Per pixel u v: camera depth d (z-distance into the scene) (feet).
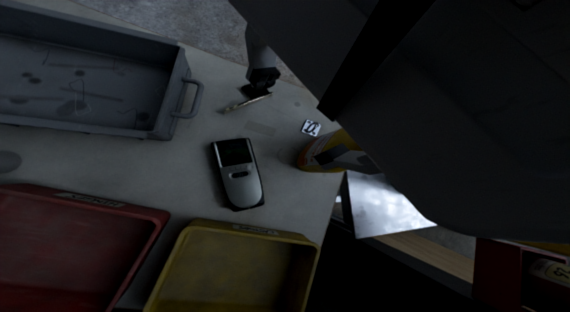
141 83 1.035
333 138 0.912
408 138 0.209
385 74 0.193
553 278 0.968
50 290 0.763
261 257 1.029
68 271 0.806
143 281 0.880
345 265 2.111
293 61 0.272
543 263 1.049
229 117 1.144
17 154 0.840
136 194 0.938
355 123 0.249
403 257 1.797
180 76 0.946
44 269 0.787
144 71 1.051
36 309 0.672
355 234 1.724
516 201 0.168
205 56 1.177
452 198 0.208
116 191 0.918
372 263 1.827
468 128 0.166
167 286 0.890
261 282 1.005
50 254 0.801
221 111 1.138
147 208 0.900
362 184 1.849
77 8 1.028
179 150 1.031
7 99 0.864
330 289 1.638
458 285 1.348
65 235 0.826
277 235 0.961
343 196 1.893
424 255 2.575
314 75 0.258
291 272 1.053
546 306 0.960
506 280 1.060
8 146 0.841
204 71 1.157
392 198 1.915
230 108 1.093
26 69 0.905
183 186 1.003
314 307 1.327
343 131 0.905
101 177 0.912
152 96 1.038
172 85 0.853
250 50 0.373
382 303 1.577
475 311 1.099
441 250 3.163
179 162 1.020
